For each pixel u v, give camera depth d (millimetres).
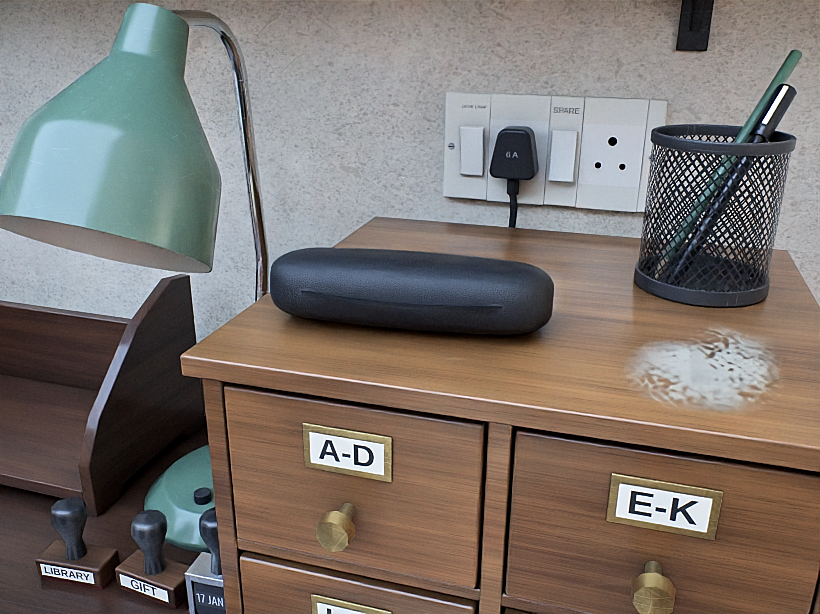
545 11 591
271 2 655
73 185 418
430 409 355
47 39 735
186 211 451
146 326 683
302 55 663
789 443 312
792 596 343
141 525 536
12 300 867
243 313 442
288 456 399
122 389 660
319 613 430
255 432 400
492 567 389
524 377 366
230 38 568
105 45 718
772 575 343
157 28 478
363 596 418
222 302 779
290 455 399
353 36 643
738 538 341
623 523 354
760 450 316
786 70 472
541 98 605
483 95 618
